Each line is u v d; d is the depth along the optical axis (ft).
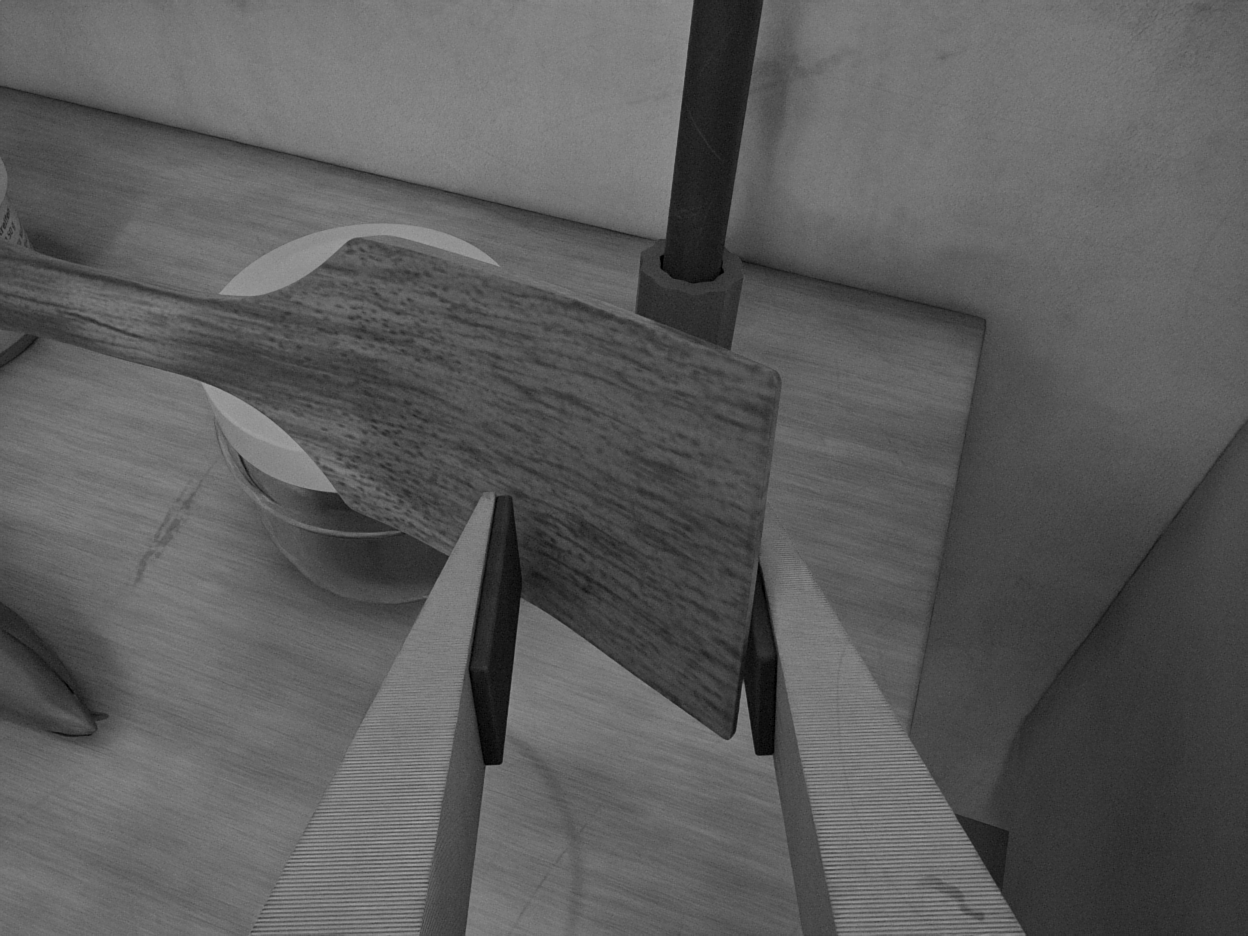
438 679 0.346
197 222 1.771
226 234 1.753
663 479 0.384
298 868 0.285
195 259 1.715
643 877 1.124
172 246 1.734
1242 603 1.463
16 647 1.185
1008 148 1.444
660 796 1.177
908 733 1.227
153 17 1.783
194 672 1.266
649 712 1.238
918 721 2.653
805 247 1.683
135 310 0.611
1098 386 1.692
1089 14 1.282
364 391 0.537
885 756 0.307
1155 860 1.511
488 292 0.457
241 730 1.222
